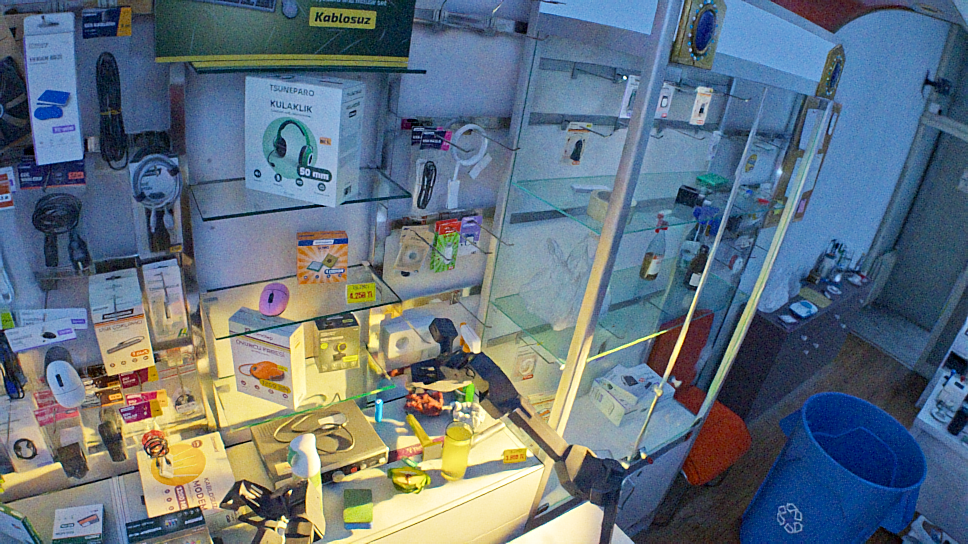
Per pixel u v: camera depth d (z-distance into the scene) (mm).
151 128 845
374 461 1267
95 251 885
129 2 715
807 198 2805
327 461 1205
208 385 1143
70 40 586
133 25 752
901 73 3020
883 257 4521
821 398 2249
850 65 2448
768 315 2825
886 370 4069
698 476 2182
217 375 1180
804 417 2066
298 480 957
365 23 915
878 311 5148
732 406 3043
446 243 1347
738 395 3000
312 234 1130
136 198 752
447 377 1028
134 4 721
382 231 1242
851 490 1804
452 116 1216
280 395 1132
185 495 1019
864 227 3931
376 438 1301
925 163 4560
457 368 1022
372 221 1232
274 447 1206
